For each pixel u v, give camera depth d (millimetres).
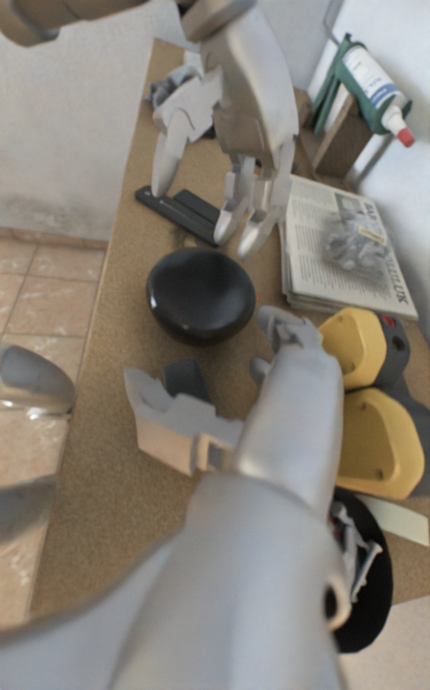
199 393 191
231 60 154
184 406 120
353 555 151
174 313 210
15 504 355
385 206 468
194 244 338
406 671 383
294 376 105
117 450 206
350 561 149
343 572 62
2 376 366
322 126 547
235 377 264
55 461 879
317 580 54
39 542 777
